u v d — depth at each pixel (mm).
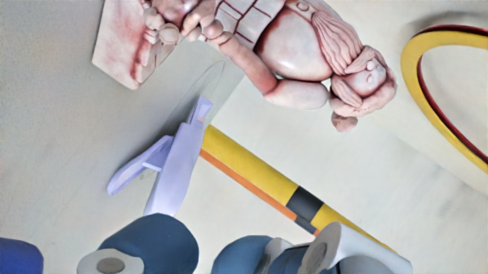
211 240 1725
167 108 624
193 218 1732
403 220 1742
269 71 420
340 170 1758
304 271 236
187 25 391
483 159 1528
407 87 1455
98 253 279
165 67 561
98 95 483
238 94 1783
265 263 262
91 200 595
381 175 1758
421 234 1737
